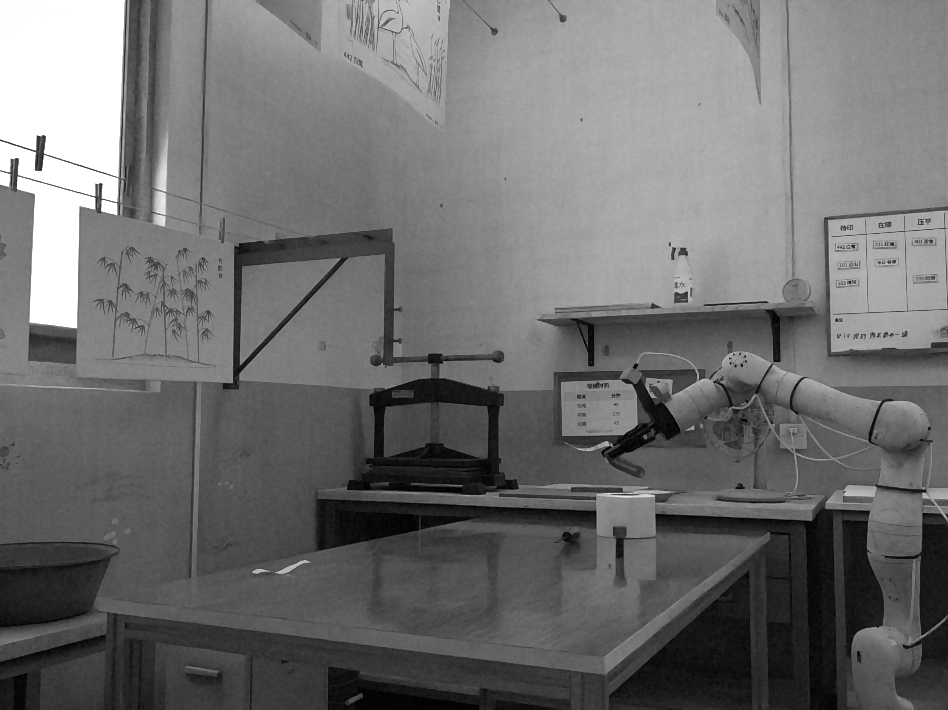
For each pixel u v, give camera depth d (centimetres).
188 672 211.6
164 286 235.0
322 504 327.6
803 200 321.9
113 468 239.7
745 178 330.8
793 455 317.1
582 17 361.8
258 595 152.5
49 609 177.8
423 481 313.3
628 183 348.9
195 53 273.0
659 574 176.5
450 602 147.3
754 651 245.6
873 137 313.9
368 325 360.2
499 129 373.3
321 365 329.4
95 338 213.9
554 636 123.8
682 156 341.0
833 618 308.0
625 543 223.2
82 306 210.7
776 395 179.3
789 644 313.2
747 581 261.5
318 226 330.1
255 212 297.1
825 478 312.3
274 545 301.4
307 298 273.2
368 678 310.5
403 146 390.8
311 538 320.8
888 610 171.2
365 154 361.7
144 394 250.5
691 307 311.5
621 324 346.0
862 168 314.6
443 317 377.6
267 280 301.9
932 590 296.4
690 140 340.2
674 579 170.8
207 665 211.2
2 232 192.2
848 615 300.8
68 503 226.3
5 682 208.9
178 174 265.0
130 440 245.4
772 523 260.4
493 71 376.4
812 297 318.3
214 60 280.8
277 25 310.8
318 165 331.2
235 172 288.4
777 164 326.5
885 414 164.7
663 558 198.0
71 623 177.6
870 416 166.4
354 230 352.6
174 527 259.6
